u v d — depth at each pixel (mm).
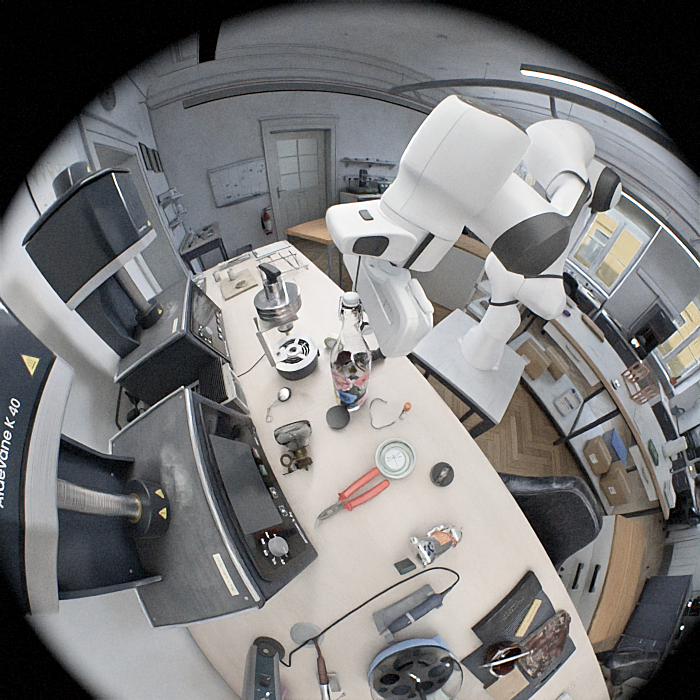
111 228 122
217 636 218
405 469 466
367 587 341
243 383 564
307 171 2078
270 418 519
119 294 295
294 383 572
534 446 1490
